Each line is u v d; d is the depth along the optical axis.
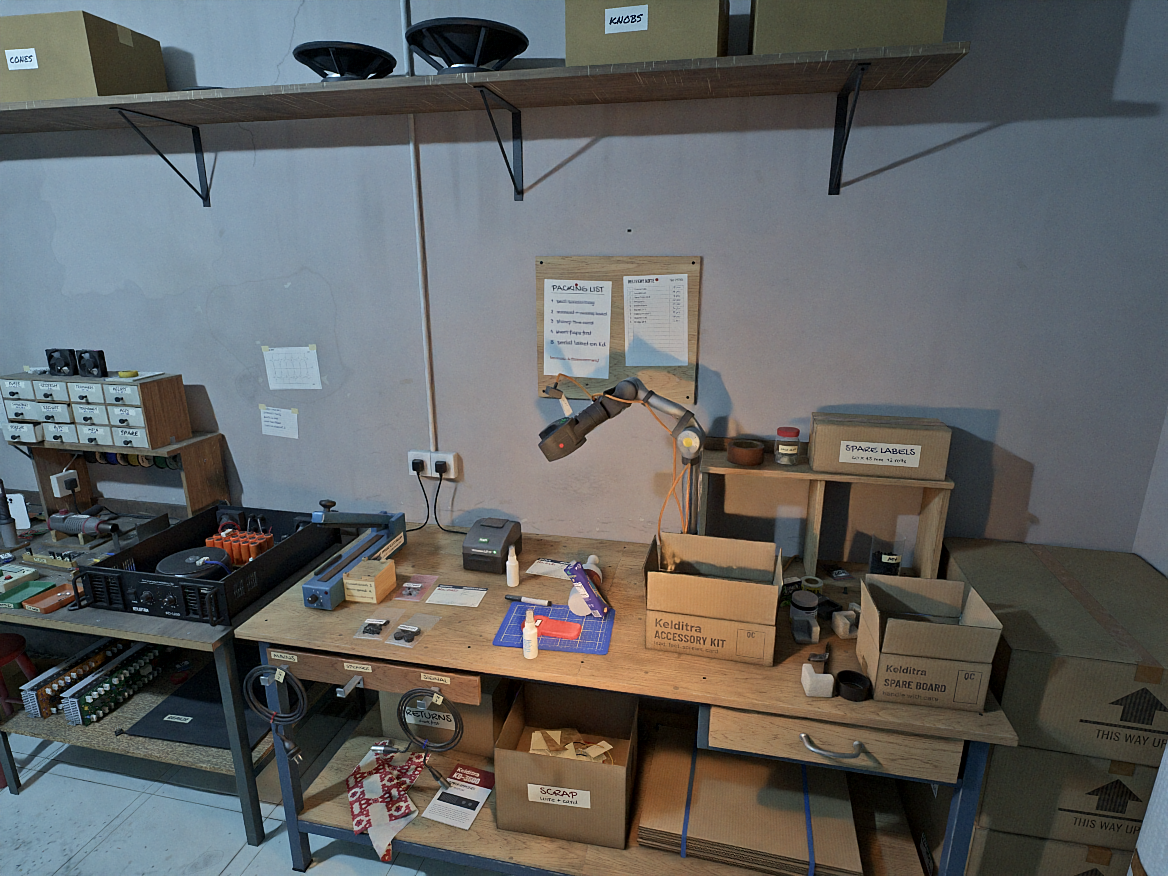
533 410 2.238
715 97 1.824
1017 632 1.504
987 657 1.385
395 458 2.406
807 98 1.815
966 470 1.985
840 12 1.468
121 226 2.396
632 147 1.947
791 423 2.061
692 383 2.084
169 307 2.444
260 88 1.788
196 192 2.247
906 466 1.833
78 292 2.515
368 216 2.182
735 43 1.818
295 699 2.326
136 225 2.382
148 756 2.091
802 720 1.471
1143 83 1.647
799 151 1.854
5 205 2.481
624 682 1.527
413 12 1.980
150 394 2.281
